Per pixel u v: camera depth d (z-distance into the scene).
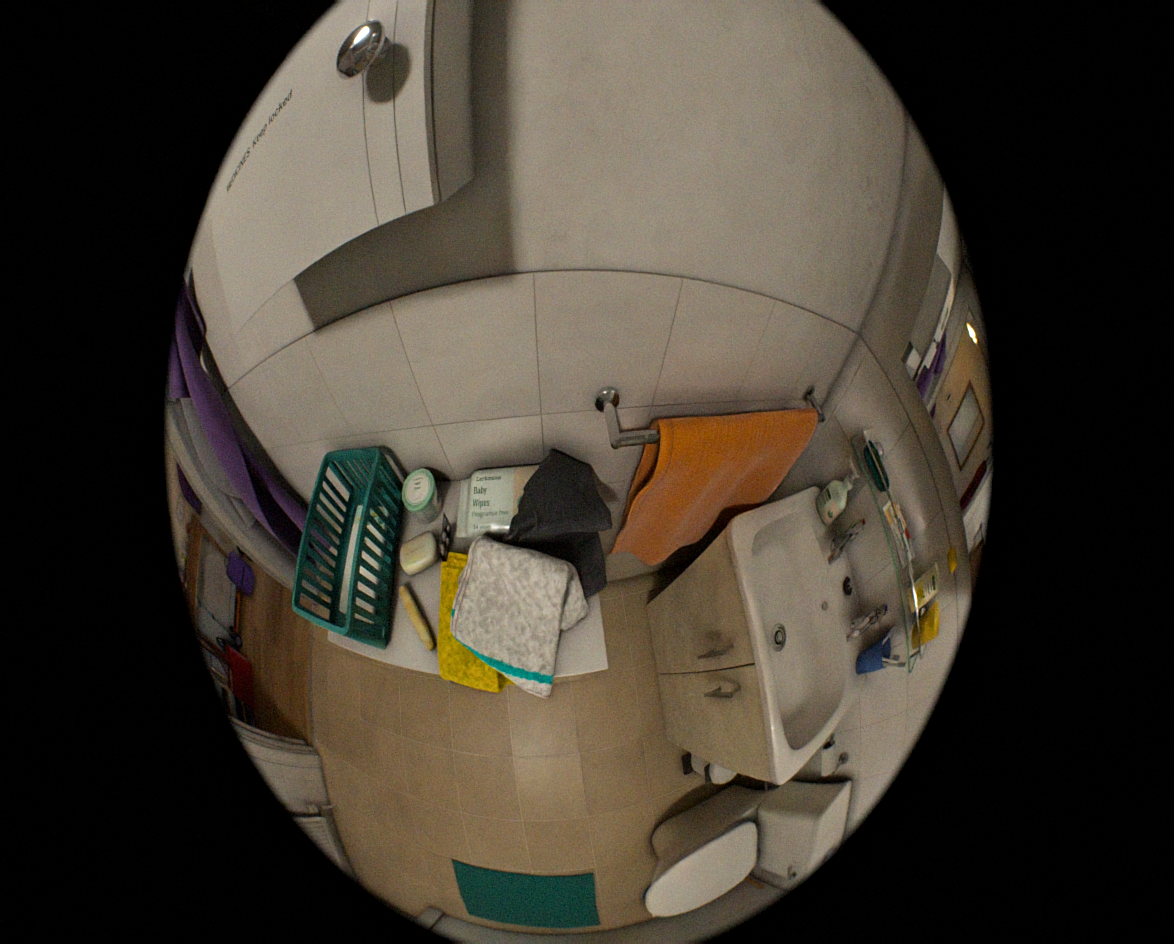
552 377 0.397
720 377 0.441
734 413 0.517
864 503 0.391
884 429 0.326
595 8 0.096
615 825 0.577
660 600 0.934
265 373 0.236
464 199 0.220
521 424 0.452
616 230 0.271
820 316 0.357
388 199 0.111
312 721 0.474
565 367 0.388
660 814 0.591
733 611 0.488
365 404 0.359
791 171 0.197
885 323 0.287
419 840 0.344
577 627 0.396
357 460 0.401
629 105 0.176
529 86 0.155
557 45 0.127
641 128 0.193
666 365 0.410
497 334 0.335
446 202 0.217
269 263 0.082
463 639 0.325
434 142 0.106
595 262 0.295
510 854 0.440
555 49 0.130
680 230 0.273
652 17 0.099
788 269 0.302
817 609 0.440
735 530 0.507
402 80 0.062
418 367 0.341
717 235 0.276
